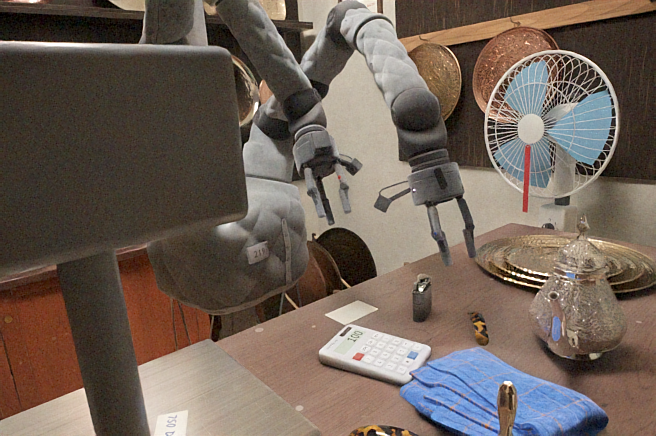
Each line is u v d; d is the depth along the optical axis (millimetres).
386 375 623
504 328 747
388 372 626
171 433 404
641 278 893
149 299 1843
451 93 1861
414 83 746
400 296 894
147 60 217
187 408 438
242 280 1053
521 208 1772
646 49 1346
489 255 1028
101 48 205
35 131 193
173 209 236
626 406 549
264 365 689
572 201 1616
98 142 209
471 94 1824
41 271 1566
